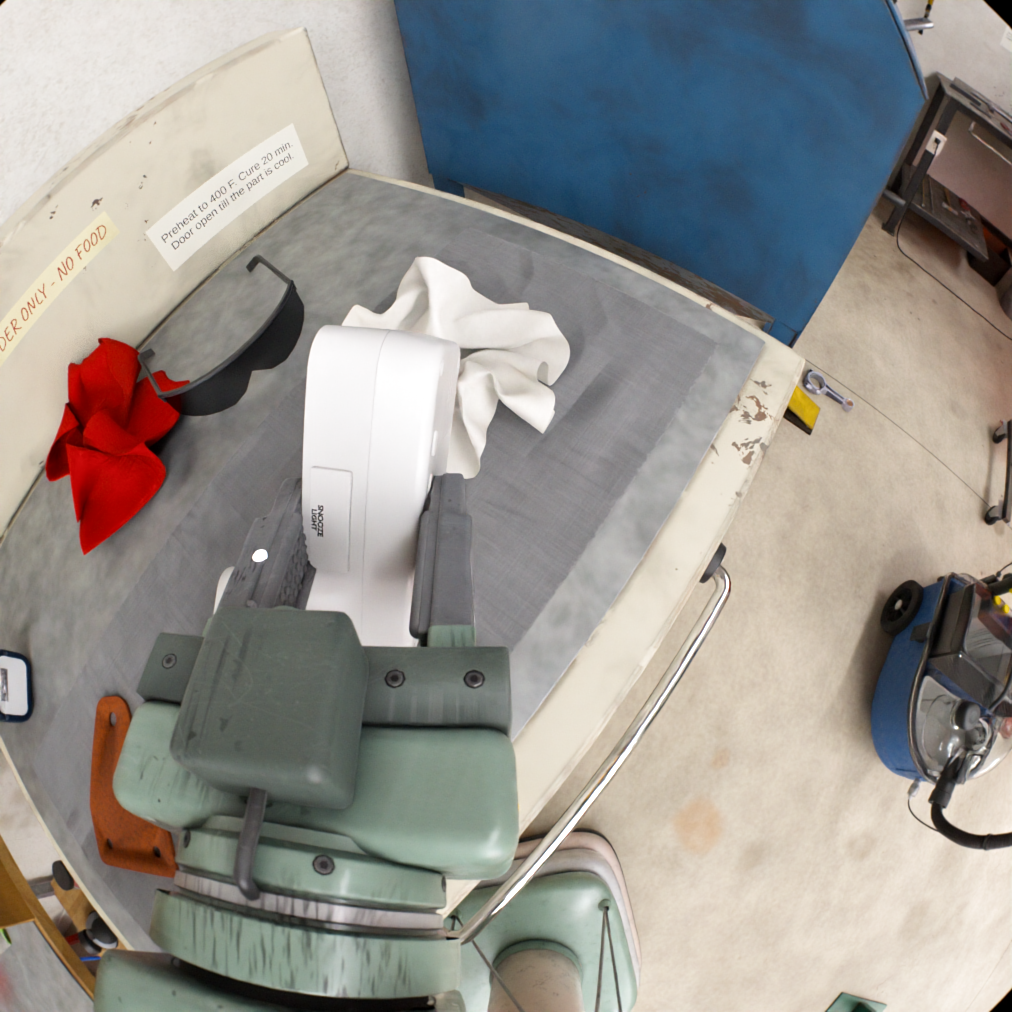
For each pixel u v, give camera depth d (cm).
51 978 17.7
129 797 7.4
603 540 29.8
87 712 27.4
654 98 35.7
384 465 16.0
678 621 115.1
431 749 9.0
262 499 32.6
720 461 31.5
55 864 62.9
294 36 30.6
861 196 30.2
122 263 33.8
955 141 129.6
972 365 136.8
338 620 8.9
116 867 22.7
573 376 34.2
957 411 129.5
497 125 50.0
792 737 100.8
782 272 44.0
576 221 59.9
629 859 94.5
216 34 31.8
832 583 114.0
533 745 26.1
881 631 107.2
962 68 90.4
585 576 29.1
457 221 42.1
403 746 9.0
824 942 75.7
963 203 149.0
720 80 29.8
